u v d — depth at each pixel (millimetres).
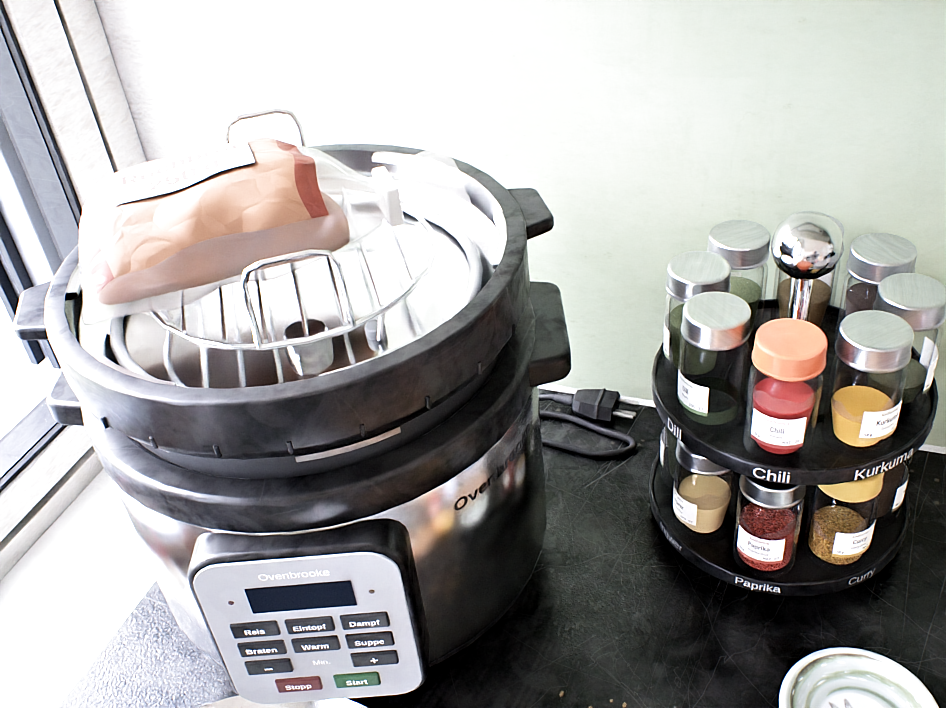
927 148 665
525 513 646
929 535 740
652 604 715
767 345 586
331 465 539
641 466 828
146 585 1054
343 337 573
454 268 622
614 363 877
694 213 758
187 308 615
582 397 878
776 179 717
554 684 671
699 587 723
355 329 579
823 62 655
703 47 678
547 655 690
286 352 566
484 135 783
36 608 1044
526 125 764
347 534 535
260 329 589
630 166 753
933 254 709
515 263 558
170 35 1088
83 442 1176
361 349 562
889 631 678
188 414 490
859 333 587
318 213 546
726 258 680
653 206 767
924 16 617
